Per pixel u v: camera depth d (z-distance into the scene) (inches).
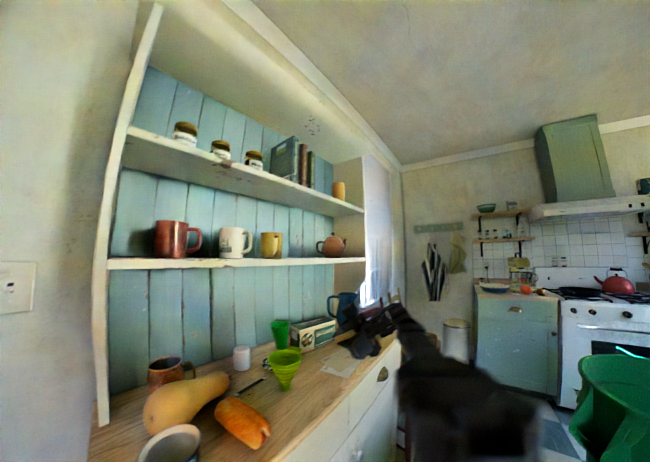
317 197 33.47
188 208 23.97
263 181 25.54
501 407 4.58
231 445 12.61
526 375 51.29
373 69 46.51
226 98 26.98
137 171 19.27
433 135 75.33
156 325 19.91
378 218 73.21
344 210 43.29
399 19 33.49
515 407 4.42
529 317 52.73
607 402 18.36
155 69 20.25
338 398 18.80
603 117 51.57
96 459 9.98
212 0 26.37
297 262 27.99
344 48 40.77
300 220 41.33
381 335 17.60
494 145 77.65
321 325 32.21
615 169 53.75
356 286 45.57
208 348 24.45
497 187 78.93
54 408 12.80
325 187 49.03
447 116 62.85
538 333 50.92
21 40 11.79
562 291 50.53
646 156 48.54
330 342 33.29
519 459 3.54
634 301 37.86
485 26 32.60
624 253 51.40
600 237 55.81
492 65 41.17
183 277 22.96
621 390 23.87
